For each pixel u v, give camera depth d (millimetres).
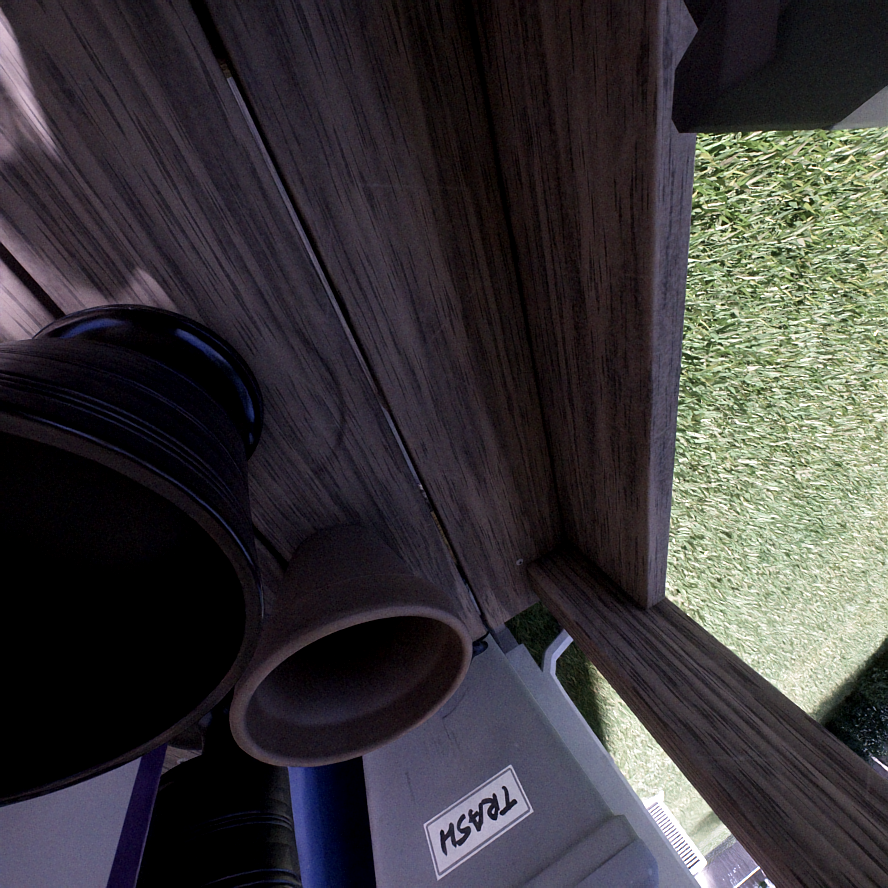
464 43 157
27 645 98
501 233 198
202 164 143
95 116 128
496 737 972
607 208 143
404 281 191
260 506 216
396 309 195
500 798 866
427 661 219
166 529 123
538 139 156
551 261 185
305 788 1031
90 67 123
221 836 173
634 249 141
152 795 141
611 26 112
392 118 159
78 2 117
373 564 193
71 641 103
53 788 80
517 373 242
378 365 205
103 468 111
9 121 122
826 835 172
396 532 264
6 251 141
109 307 143
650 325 151
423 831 865
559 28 126
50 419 52
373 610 152
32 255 137
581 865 726
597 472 243
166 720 87
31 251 137
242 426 174
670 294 147
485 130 174
